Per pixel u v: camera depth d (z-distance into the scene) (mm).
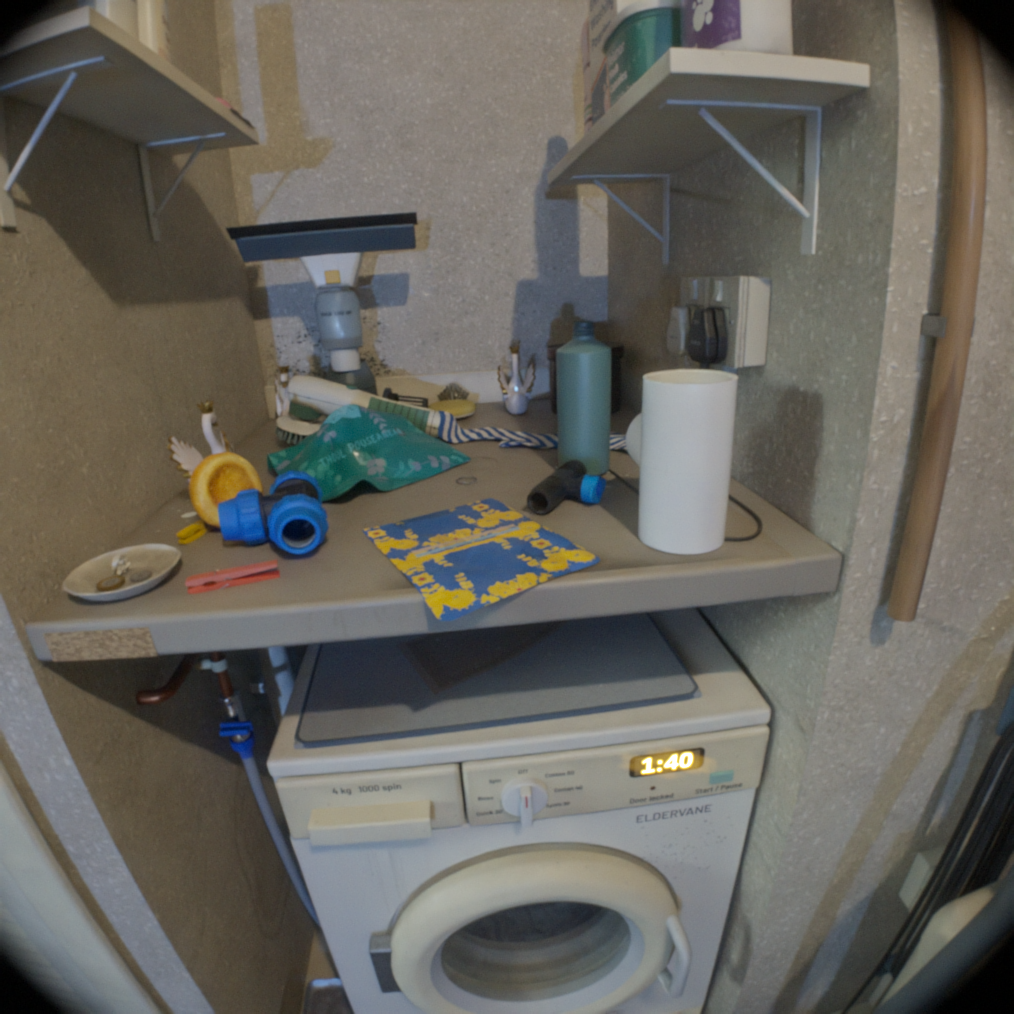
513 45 924
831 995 718
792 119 456
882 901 636
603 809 596
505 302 1075
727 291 548
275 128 938
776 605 572
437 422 855
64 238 496
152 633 425
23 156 397
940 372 378
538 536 516
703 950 725
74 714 469
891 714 517
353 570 478
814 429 485
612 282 1046
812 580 459
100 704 509
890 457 423
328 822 548
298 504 496
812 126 425
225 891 704
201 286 817
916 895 599
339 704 611
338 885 615
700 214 660
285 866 859
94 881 511
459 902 588
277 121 934
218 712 765
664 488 458
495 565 467
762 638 605
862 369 415
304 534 522
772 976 670
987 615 488
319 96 927
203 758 703
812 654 511
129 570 491
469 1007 674
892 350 393
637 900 607
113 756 517
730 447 451
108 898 521
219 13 861
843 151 400
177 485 711
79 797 472
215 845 699
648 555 473
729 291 544
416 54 917
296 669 966
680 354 629
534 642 698
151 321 666
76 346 516
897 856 603
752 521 525
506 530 534
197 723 700
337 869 605
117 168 588
